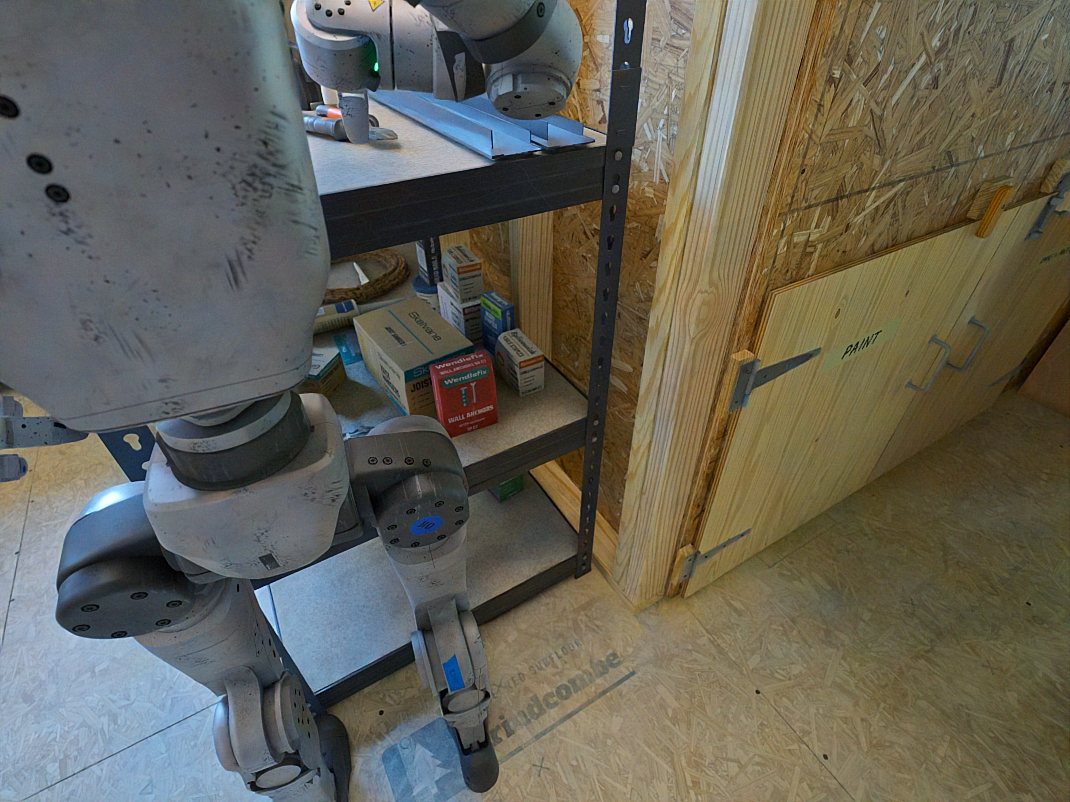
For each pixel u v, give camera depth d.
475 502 1.232
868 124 0.609
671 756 0.905
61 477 1.411
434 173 0.540
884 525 1.271
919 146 0.685
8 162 0.213
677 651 1.043
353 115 0.494
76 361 0.271
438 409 0.828
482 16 0.320
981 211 0.846
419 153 0.597
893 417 1.177
